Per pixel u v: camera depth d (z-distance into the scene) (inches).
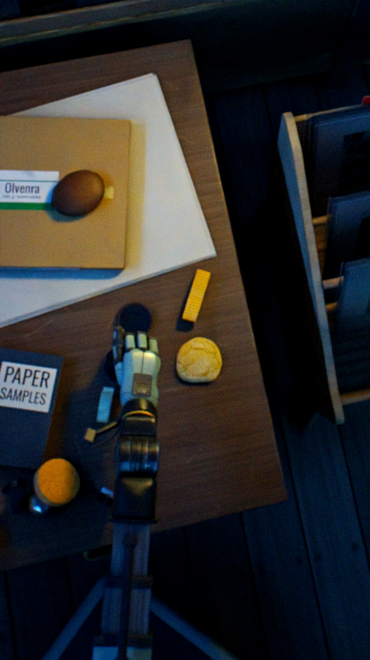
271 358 135.81
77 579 128.71
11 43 106.04
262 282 137.73
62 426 97.90
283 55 129.00
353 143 107.97
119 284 100.72
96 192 100.24
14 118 102.12
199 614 129.07
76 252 99.93
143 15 106.72
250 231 138.99
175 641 118.47
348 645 129.57
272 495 98.09
